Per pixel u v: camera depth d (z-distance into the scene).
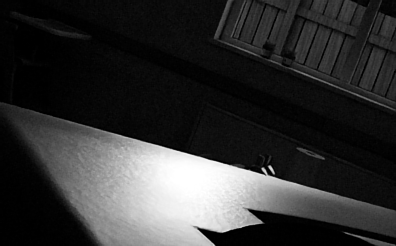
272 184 0.096
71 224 0.057
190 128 4.859
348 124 4.607
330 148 4.636
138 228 0.060
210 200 0.076
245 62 4.762
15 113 0.083
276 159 4.595
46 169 0.066
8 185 0.066
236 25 4.903
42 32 4.510
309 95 4.664
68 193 0.062
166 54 4.875
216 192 0.080
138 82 4.943
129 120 4.963
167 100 4.895
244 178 0.093
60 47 5.080
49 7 5.079
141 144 0.093
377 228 0.092
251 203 0.081
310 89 4.662
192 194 0.076
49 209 0.059
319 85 4.632
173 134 4.889
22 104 4.683
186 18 4.855
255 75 4.748
